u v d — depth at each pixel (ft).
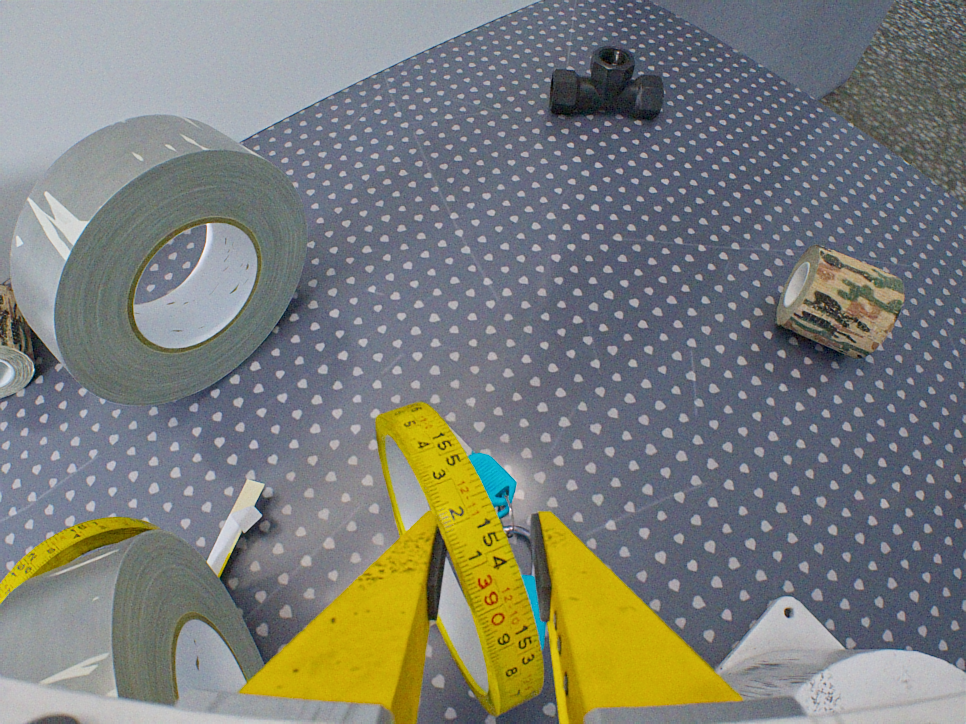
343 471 0.890
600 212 1.156
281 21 1.109
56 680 0.366
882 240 1.136
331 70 1.288
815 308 0.901
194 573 0.640
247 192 0.768
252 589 0.801
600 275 1.078
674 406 0.946
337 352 0.994
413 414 0.465
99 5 0.845
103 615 0.409
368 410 0.941
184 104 1.098
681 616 0.785
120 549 0.495
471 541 0.374
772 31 3.520
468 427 0.928
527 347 1.000
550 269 1.084
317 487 0.877
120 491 0.867
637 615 0.289
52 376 0.968
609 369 0.980
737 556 0.825
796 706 0.193
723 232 1.135
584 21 1.516
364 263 1.089
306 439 0.916
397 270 1.081
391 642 0.266
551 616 0.347
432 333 1.014
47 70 0.859
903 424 0.928
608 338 1.010
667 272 1.083
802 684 0.528
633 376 0.974
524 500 0.870
